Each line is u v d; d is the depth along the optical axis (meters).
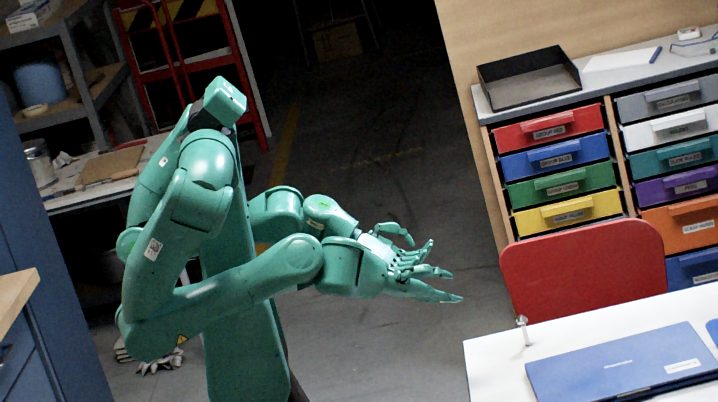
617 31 4.141
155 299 2.318
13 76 5.540
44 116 5.357
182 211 2.251
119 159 4.984
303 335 4.936
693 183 3.877
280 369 2.541
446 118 7.163
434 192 6.068
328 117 7.853
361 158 6.882
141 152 5.012
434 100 7.578
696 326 2.576
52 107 5.488
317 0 11.837
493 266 5.072
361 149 7.038
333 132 7.508
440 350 4.509
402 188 6.245
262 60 9.966
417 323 4.766
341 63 9.142
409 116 7.399
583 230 3.049
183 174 2.266
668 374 2.386
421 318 4.798
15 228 4.015
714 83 3.783
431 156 6.594
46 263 4.206
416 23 9.739
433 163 6.479
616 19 4.129
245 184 6.980
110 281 5.644
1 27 5.584
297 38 10.414
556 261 3.070
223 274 2.406
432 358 4.468
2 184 3.999
